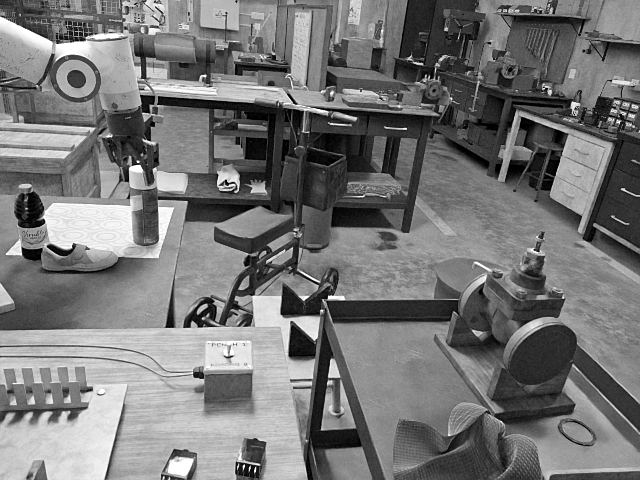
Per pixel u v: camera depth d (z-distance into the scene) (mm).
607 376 839
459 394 812
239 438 618
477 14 6464
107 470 557
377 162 5261
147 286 1033
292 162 2419
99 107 4833
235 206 3688
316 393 1059
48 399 612
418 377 840
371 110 3084
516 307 757
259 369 740
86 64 843
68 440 562
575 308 2797
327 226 3123
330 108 3035
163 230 1286
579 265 3348
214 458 586
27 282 1000
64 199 1410
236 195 3324
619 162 3471
